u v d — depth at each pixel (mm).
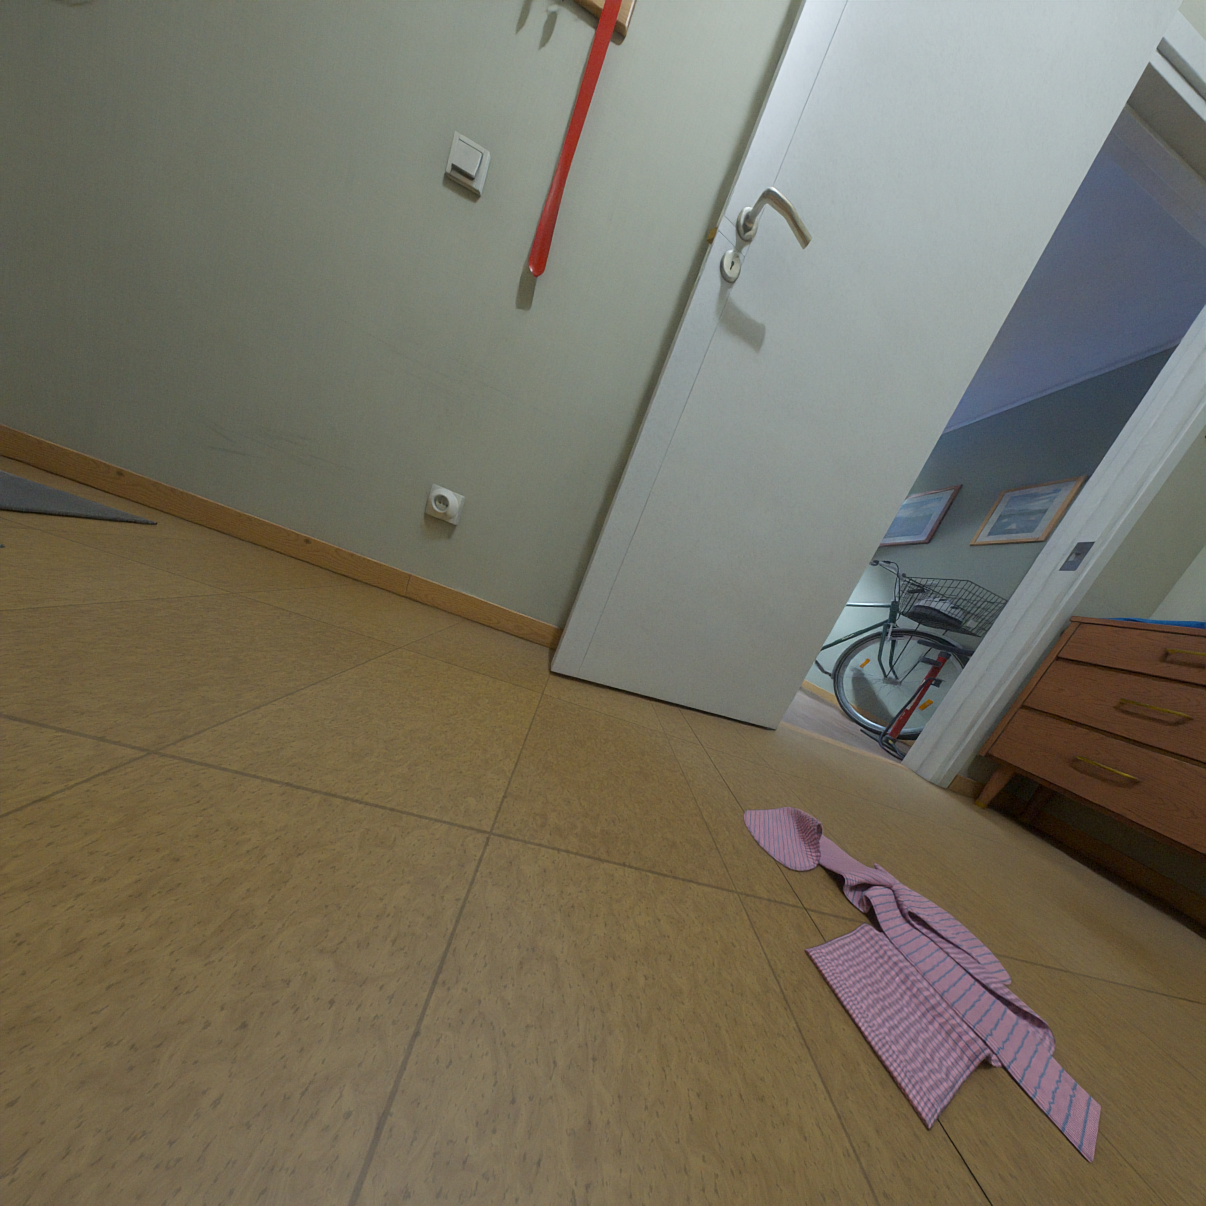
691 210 645
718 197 644
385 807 251
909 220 572
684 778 471
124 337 616
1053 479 1531
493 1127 135
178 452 669
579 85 585
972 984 303
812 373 611
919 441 732
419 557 763
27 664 247
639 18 570
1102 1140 223
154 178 566
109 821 180
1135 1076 284
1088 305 1312
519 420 711
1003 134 571
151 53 529
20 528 419
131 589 388
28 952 131
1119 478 911
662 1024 190
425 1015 157
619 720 577
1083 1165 204
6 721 206
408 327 652
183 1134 110
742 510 660
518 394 698
